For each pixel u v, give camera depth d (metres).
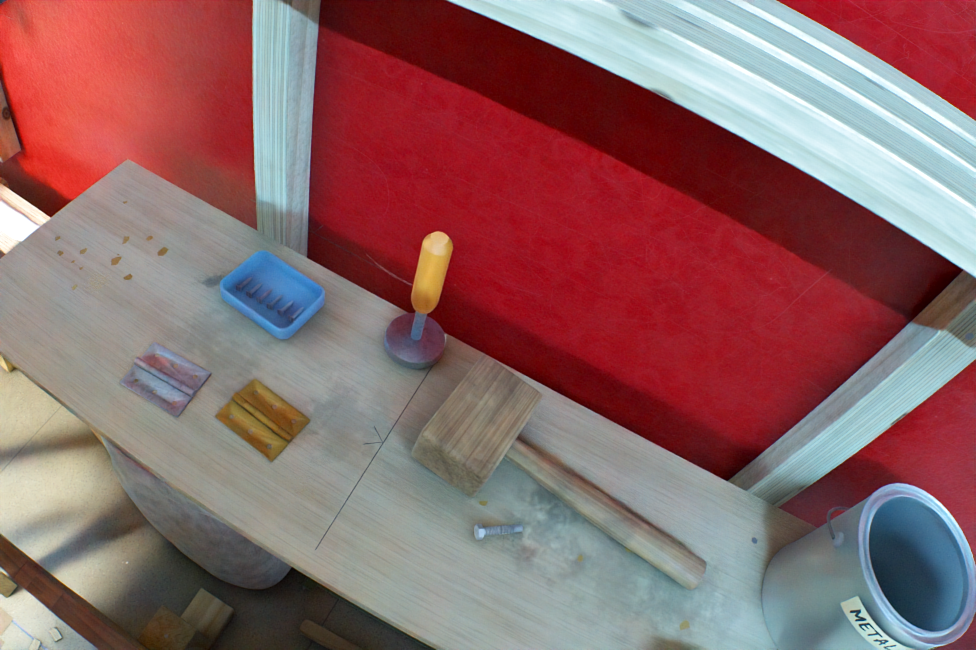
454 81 0.546
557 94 0.514
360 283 0.802
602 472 0.657
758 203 0.501
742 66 0.252
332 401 0.632
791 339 0.577
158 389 0.587
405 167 0.639
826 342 0.561
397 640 1.375
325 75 0.599
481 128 0.569
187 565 1.351
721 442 0.716
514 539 0.590
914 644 0.451
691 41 0.254
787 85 0.254
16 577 0.742
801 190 0.476
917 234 0.261
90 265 0.652
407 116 0.594
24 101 0.872
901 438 0.593
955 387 0.524
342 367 0.659
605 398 0.751
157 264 0.677
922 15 0.348
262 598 1.355
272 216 0.712
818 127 0.252
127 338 0.612
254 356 0.640
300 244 0.774
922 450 0.590
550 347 0.731
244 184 0.768
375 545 0.554
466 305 0.744
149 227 0.705
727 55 0.255
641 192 0.544
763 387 0.632
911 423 0.575
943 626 0.496
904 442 0.595
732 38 0.270
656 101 0.481
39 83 0.819
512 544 0.586
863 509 0.514
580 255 0.621
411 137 0.610
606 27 0.264
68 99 0.813
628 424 0.766
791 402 0.629
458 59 0.529
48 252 0.647
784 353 0.592
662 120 0.490
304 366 0.648
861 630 0.479
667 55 0.261
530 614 0.548
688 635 0.566
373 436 0.620
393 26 0.531
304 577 1.411
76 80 0.774
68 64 0.758
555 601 0.561
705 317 0.606
